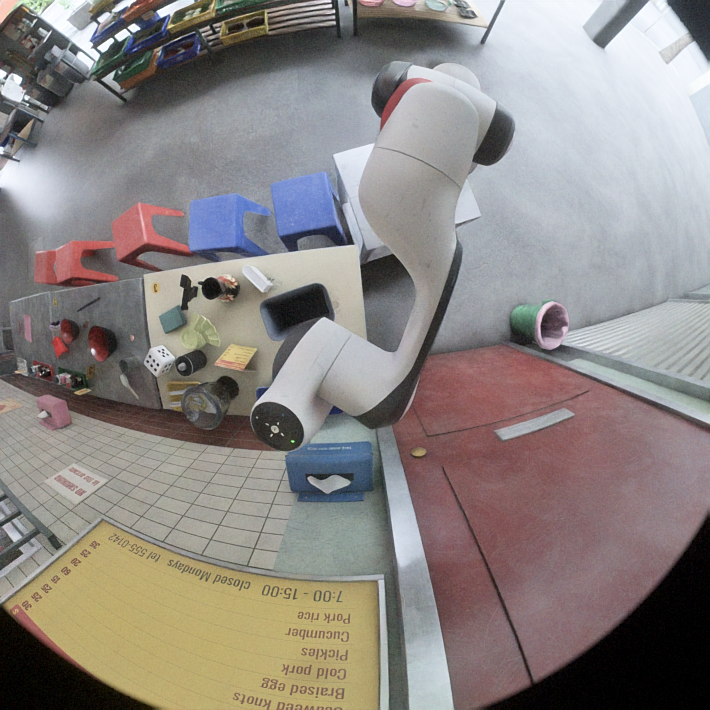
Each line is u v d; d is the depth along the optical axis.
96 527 0.304
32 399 0.895
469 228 1.546
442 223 0.242
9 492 0.223
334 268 0.924
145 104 1.817
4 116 1.427
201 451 0.749
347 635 0.161
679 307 0.929
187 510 0.458
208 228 1.251
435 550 0.293
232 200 1.233
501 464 0.470
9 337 2.172
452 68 0.301
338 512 0.476
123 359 0.950
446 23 1.503
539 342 1.165
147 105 1.814
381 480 0.578
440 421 0.765
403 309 1.600
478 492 0.406
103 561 0.220
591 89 1.315
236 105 1.710
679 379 0.317
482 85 1.498
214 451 0.756
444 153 0.218
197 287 0.973
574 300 1.446
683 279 1.159
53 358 1.118
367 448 0.575
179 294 0.990
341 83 1.623
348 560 0.331
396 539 0.332
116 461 0.602
